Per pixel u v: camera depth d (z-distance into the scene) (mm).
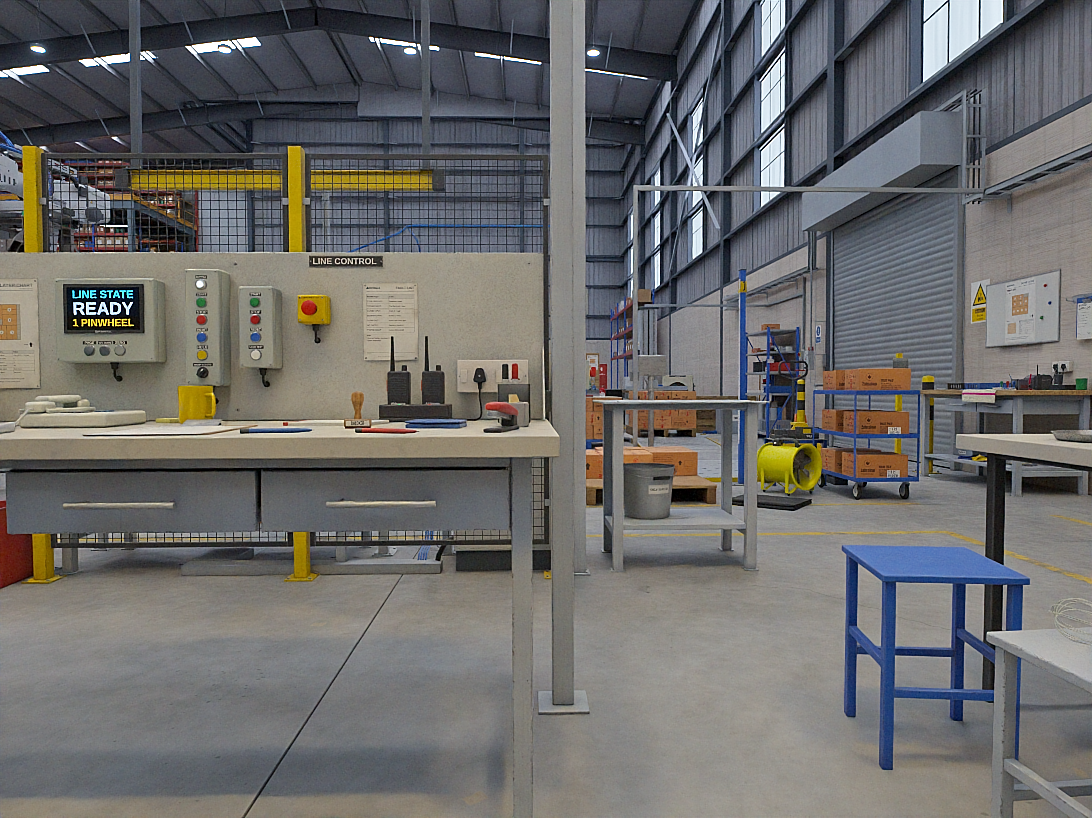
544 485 3400
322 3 22247
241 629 2662
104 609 2902
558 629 1992
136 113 5731
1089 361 5863
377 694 2093
